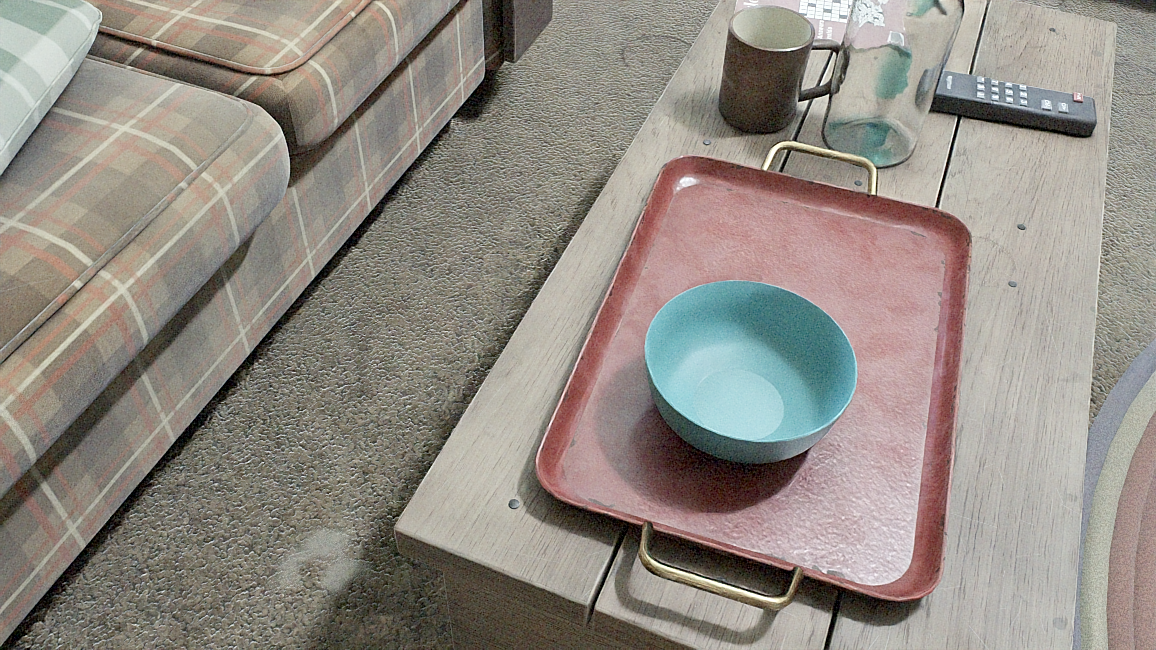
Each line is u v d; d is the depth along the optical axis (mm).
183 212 869
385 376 1275
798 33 967
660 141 973
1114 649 1049
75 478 921
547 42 1819
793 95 963
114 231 828
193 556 1093
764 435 723
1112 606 1083
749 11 965
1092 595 1089
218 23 1037
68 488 917
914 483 707
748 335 771
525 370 770
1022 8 1169
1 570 867
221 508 1136
